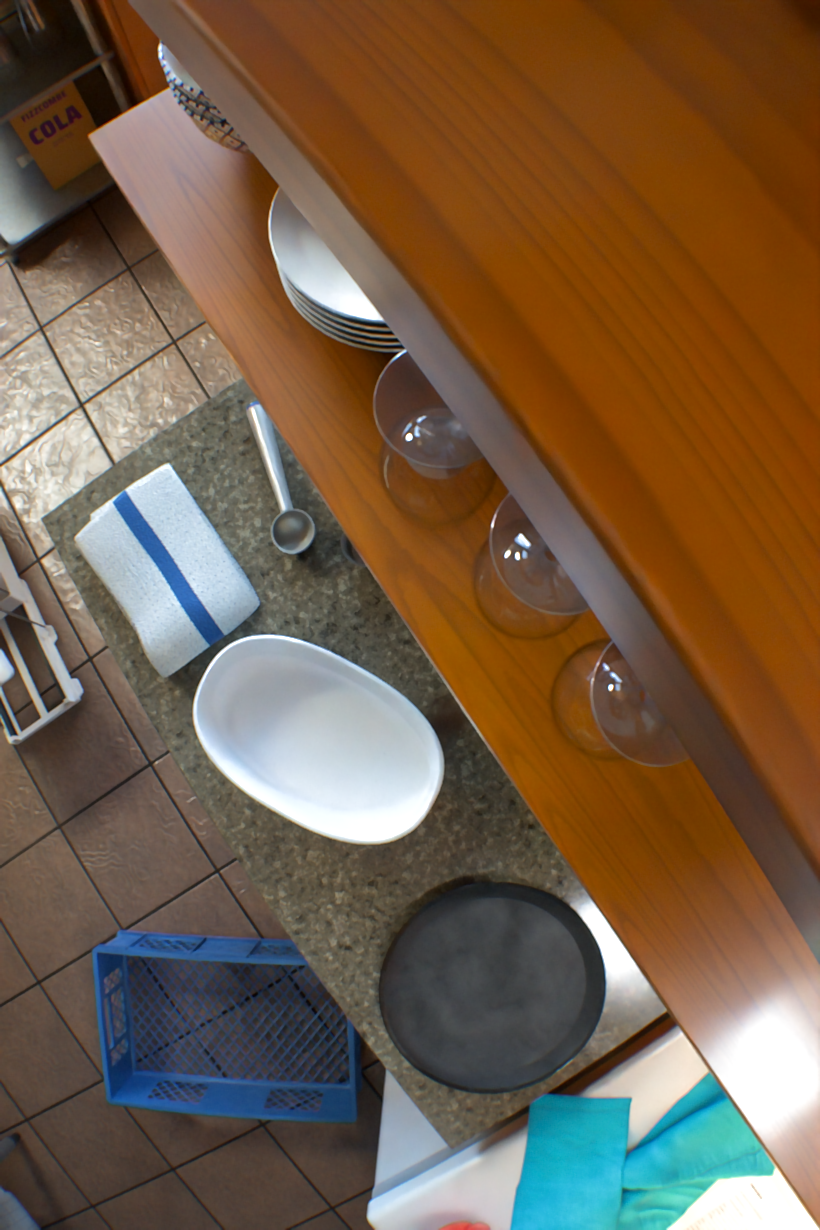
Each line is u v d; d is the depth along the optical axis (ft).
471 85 0.255
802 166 0.252
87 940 5.705
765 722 0.221
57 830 5.836
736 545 0.229
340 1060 5.572
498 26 0.260
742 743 0.223
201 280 1.515
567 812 1.367
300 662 3.054
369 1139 5.485
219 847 5.839
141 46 4.780
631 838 1.360
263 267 1.519
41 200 6.336
